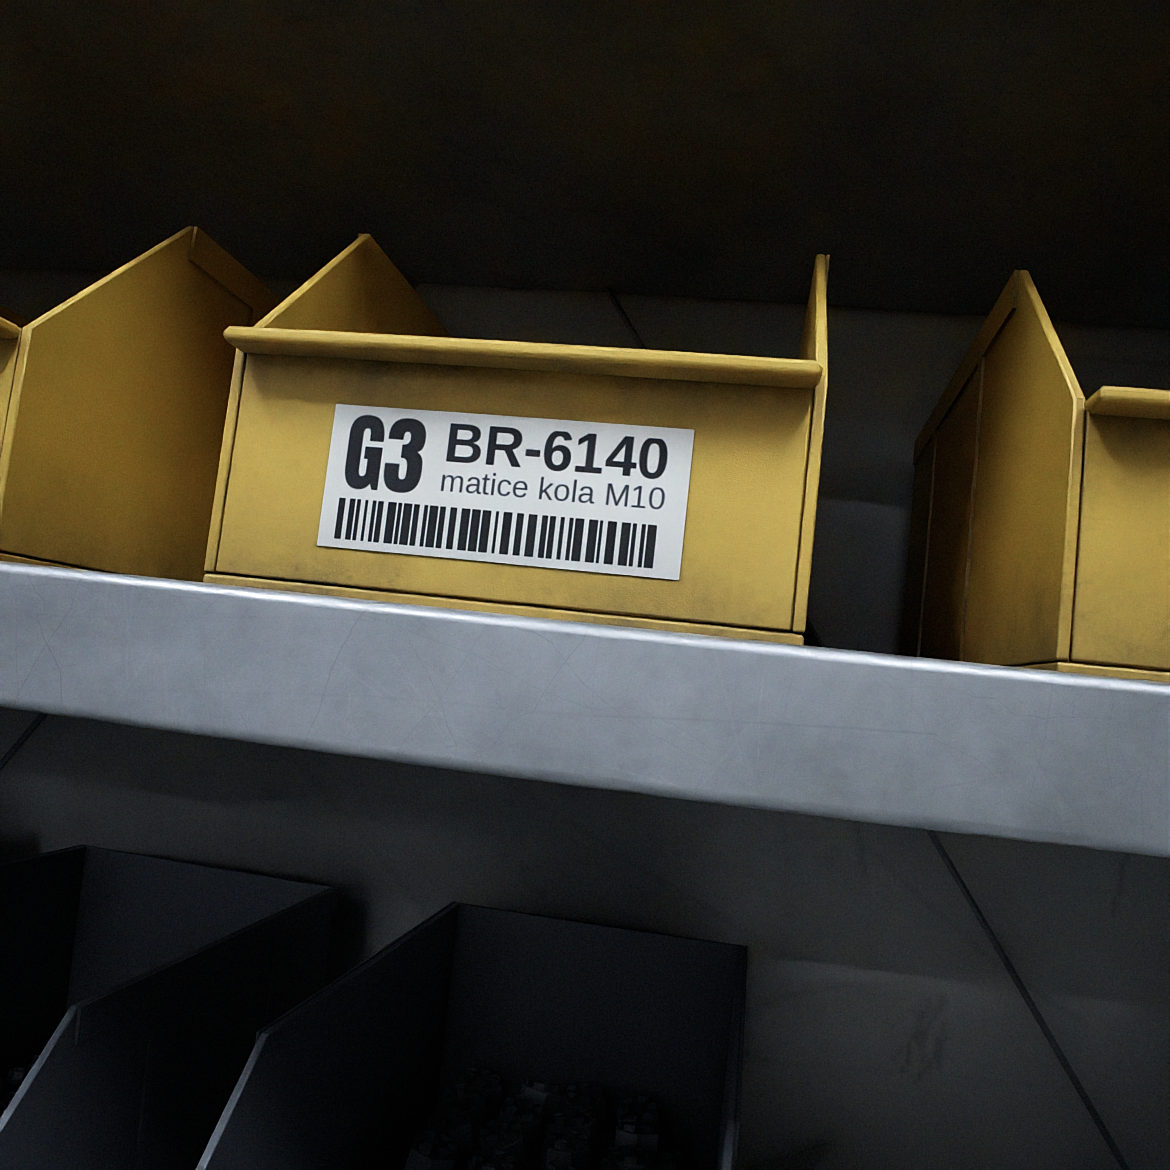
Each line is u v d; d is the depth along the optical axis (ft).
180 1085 1.297
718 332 1.958
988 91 1.166
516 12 1.126
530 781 1.927
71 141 1.539
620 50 1.176
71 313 0.958
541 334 2.009
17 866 1.667
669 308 1.977
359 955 1.942
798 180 1.431
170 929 1.810
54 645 0.770
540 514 0.823
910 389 1.894
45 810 2.066
